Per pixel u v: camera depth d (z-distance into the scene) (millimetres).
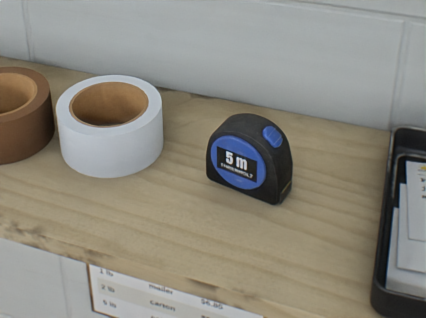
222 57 757
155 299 972
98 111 740
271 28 719
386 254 577
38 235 619
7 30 858
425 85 683
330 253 585
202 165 686
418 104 695
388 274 558
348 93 719
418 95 690
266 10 712
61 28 824
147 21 773
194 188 659
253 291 556
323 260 579
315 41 706
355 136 713
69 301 1057
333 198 640
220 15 735
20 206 649
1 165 699
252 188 634
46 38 840
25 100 761
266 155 612
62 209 643
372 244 591
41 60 859
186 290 578
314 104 740
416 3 650
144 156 680
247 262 581
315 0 686
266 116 748
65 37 828
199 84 785
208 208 636
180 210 635
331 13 686
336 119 738
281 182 626
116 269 600
